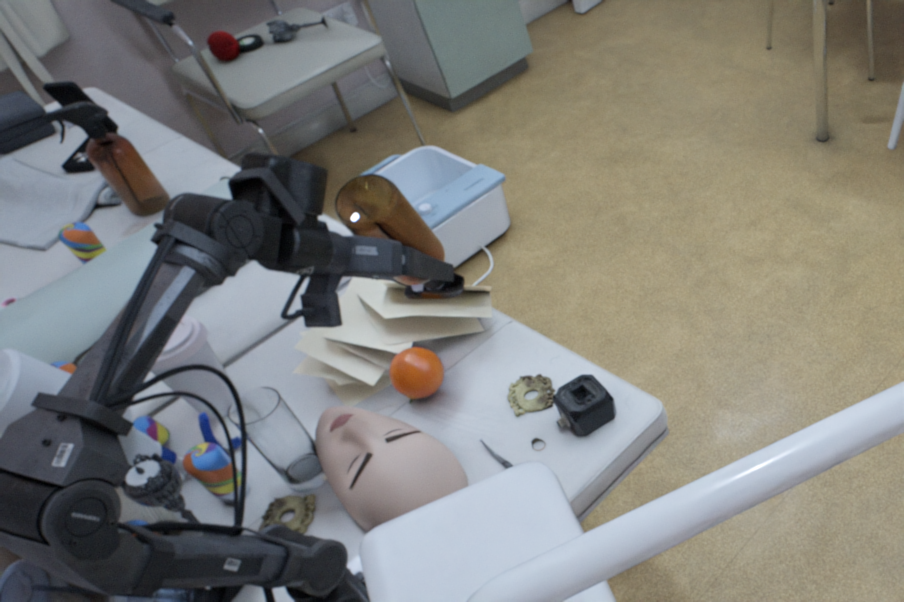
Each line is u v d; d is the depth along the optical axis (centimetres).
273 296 145.5
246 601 106.9
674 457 199.4
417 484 108.1
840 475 193.4
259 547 86.5
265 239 79.6
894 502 187.9
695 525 49.1
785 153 279.2
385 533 59.8
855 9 343.5
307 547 92.0
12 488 65.4
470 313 130.8
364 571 58.7
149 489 102.0
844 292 233.5
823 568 178.1
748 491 50.0
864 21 336.4
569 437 121.5
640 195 268.3
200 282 74.5
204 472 110.5
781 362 217.6
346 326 126.6
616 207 264.8
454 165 259.2
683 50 328.9
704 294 236.1
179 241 73.3
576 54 331.6
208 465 110.4
